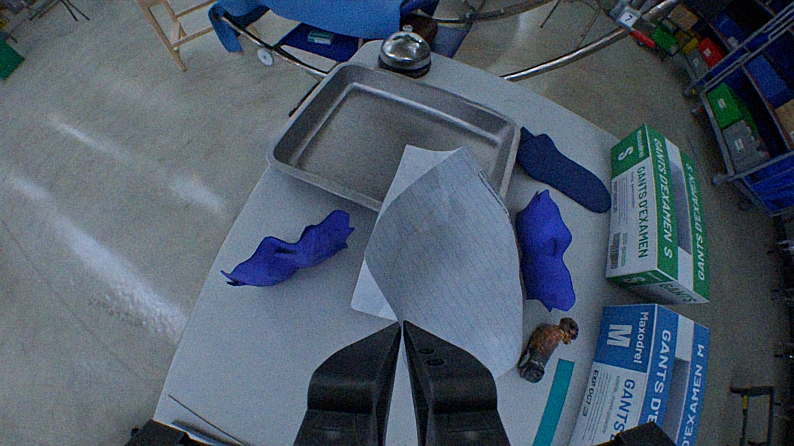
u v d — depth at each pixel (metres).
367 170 0.269
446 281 0.175
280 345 0.212
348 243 0.248
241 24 0.805
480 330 0.192
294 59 0.803
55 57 1.285
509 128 0.277
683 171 0.243
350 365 0.070
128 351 0.745
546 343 0.213
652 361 0.163
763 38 0.906
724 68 1.331
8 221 0.780
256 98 1.186
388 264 0.124
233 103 1.167
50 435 0.520
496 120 0.279
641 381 0.162
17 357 0.585
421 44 0.292
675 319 0.177
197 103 1.154
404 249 0.148
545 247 0.223
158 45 1.323
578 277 0.260
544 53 1.578
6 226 0.768
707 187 1.410
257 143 1.099
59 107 1.086
